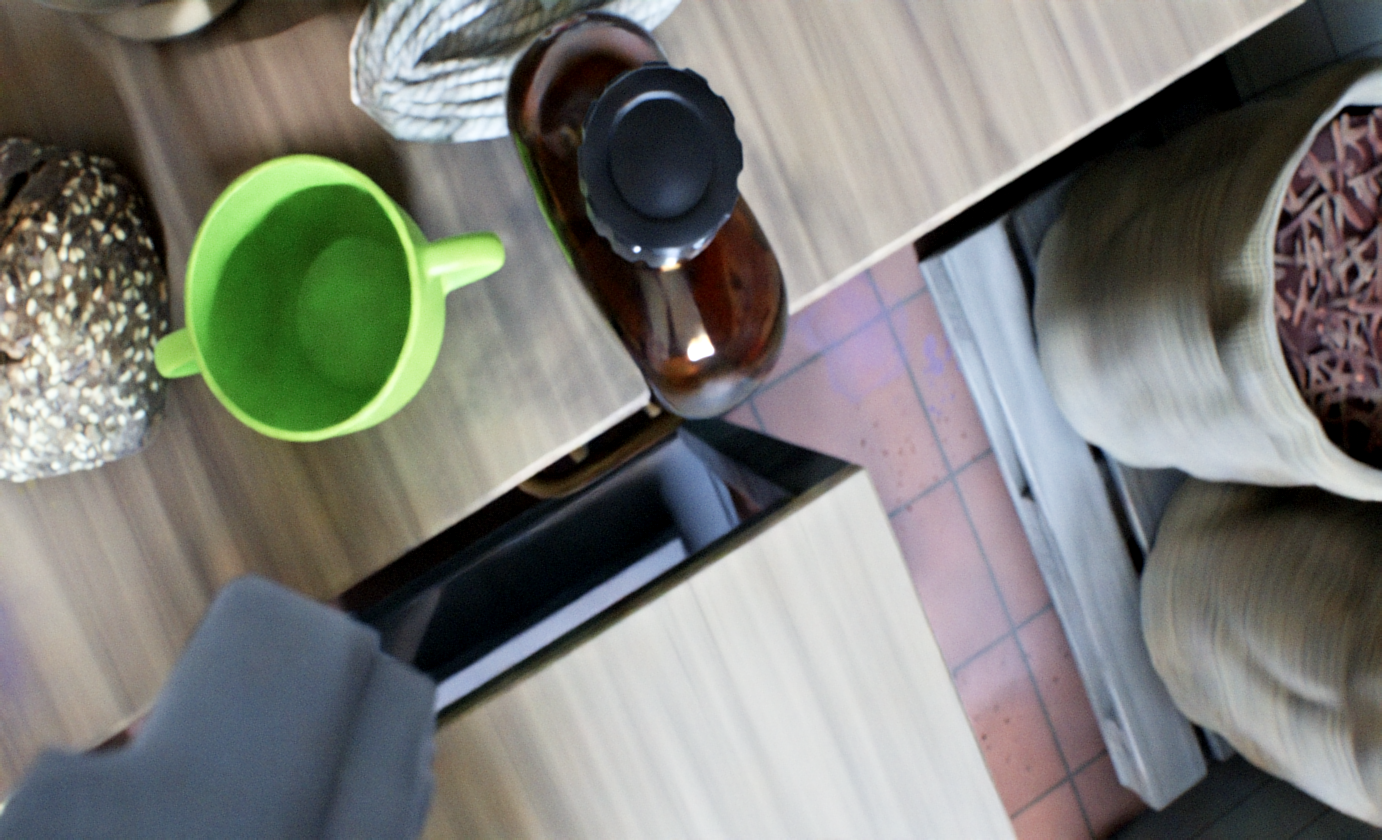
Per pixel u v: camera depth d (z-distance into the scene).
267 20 0.384
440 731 0.382
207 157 0.384
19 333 0.340
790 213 0.404
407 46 0.366
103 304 0.351
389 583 1.242
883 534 0.394
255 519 0.390
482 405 0.396
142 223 0.369
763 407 1.274
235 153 0.385
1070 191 1.140
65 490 0.383
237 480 0.389
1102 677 1.303
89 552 0.385
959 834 0.401
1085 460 1.209
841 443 1.284
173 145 0.382
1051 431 1.204
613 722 0.387
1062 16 0.411
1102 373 1.035
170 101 0.382
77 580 0.384
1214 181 0.845
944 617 1.303
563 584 1.108
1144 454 1.121
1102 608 1.217
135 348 0.360
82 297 0.347
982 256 1.190
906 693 0.397
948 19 0.407
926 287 1.287
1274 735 0.971
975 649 1.308
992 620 1.309
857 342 1.282
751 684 0.392
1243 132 0.861
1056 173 1.297
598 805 0.388
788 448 0.528
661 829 0.390
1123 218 0.990
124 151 0.381
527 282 0.396
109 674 0.387
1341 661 0.863
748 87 0.401
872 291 1.281
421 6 0.363
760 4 0.400
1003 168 0.411
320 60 0.386
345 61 0.387
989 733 1.314
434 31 0.368
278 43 0.385
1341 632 0.867
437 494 0.396
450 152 0.392
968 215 1.289
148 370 0.365
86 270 0.349
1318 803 1.149
